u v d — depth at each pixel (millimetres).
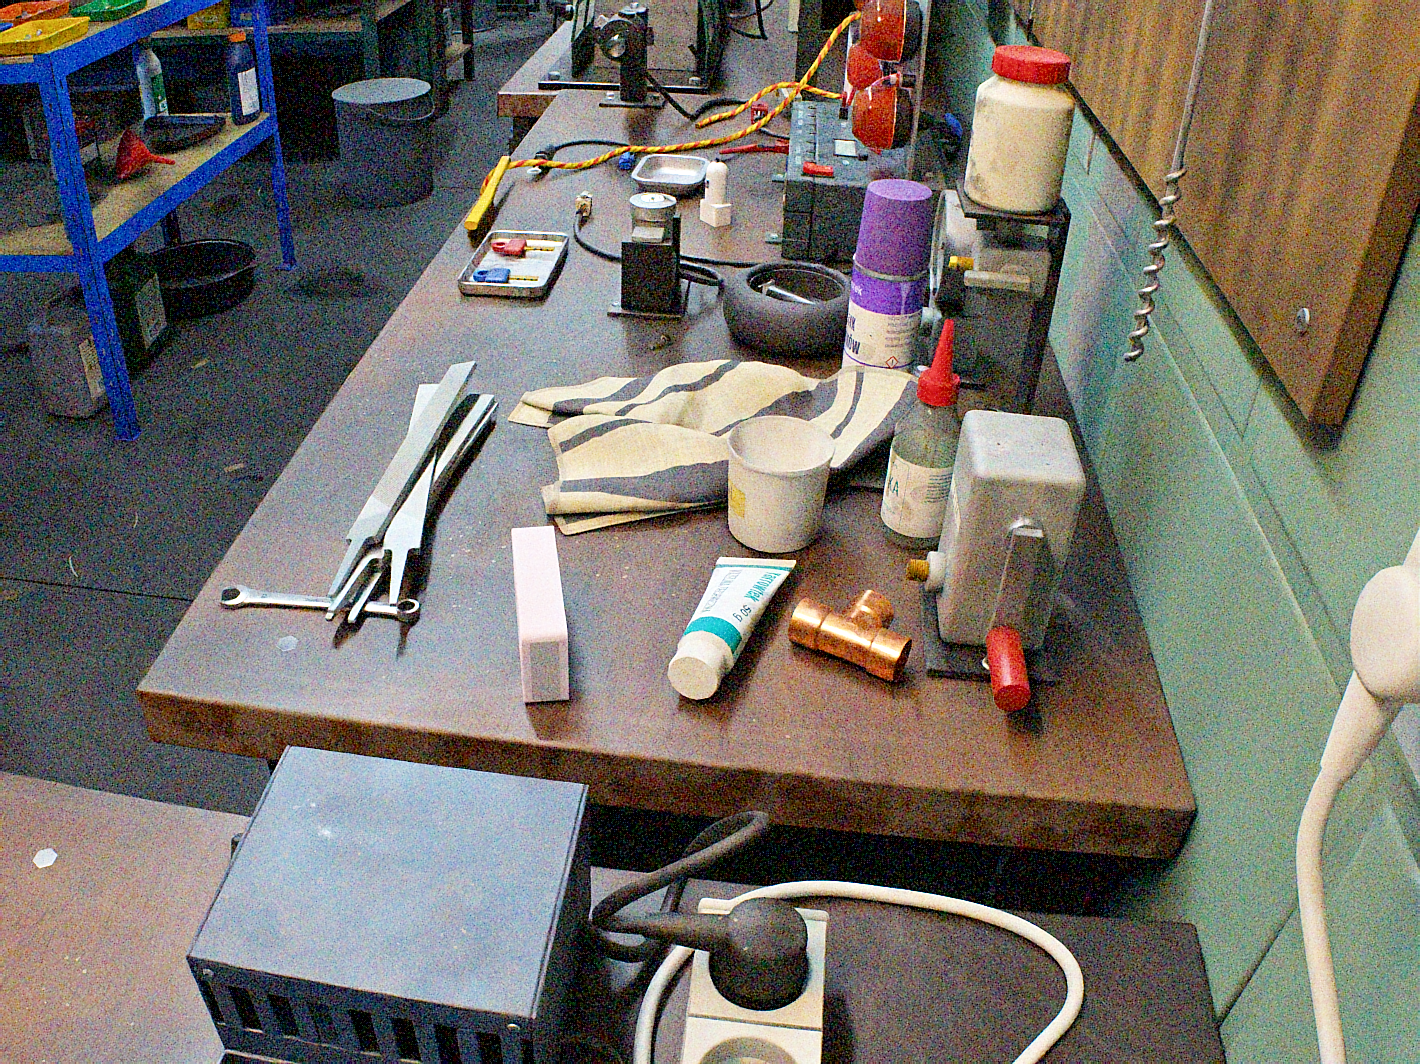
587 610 650
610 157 1276
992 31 1300
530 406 831
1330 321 402
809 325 865
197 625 641
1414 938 332
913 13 922
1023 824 549
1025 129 606
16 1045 459
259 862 440
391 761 484
